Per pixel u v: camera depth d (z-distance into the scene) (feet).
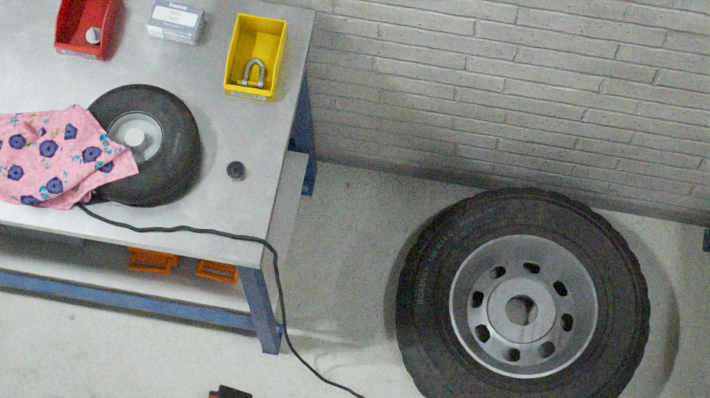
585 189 12.519
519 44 10.185
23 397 12.186
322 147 12.745
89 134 9.544
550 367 11.712
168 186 9.513
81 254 11.902
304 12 10.228
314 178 12.867
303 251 12.659
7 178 9.594
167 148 9.548
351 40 10.625
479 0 9.691
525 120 11.389
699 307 12.452
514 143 11.861
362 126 12.124
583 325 11.936
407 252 12.651
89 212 9.640
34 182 9.575
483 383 11.585
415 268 11.961
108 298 11.773
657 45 9.819
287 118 9.922
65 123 9.545
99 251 11.911
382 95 11.450
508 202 12.164
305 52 10.110
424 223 12.751
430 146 12.258
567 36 9.939
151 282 11.808
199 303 11.764
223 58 10.096
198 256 9.603
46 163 9.639
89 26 10.180
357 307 12.466
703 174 11.736
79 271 11.847
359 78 11.228
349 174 12.929
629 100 10.702
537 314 12.014
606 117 11.056
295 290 12.526
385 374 12.245
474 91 11.059
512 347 12.327
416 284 11.897
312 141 12.224
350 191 12.868
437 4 9.854
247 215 9.658
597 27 9.738
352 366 12.272
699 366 12.257
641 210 12.738
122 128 9.729
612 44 9.926
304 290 12.526
